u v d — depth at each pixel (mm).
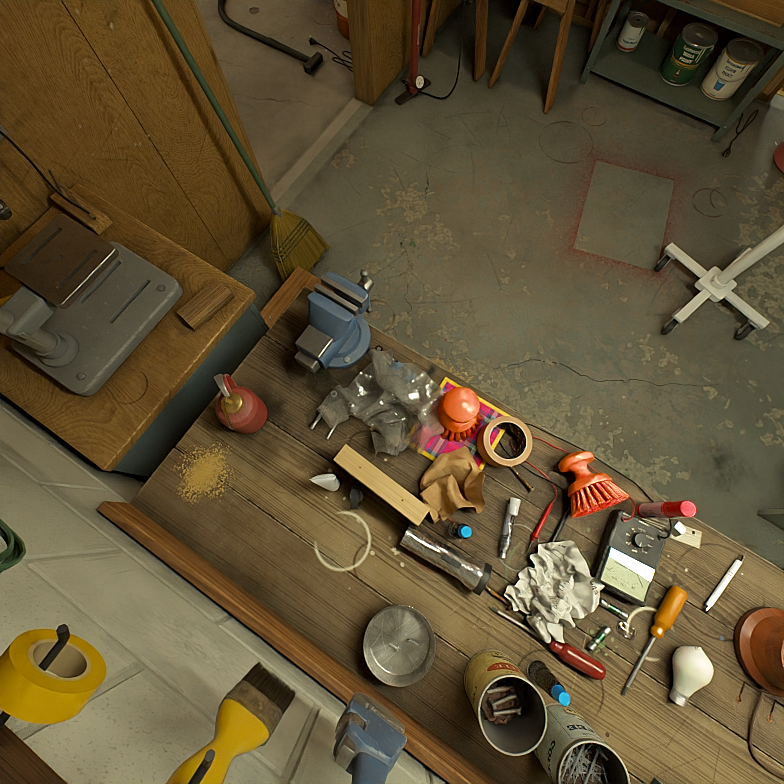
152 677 476
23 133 1067
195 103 1424
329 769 520
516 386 1863
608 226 2101
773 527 1688
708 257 2047
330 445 905
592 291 1997
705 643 793
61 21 1015
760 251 1628
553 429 1806
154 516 865
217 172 1657
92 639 472
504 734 688
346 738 417
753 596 816
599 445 1786
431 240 2081
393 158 2229
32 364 1048
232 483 883
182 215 1623
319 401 933
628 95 2347
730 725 756
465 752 746
